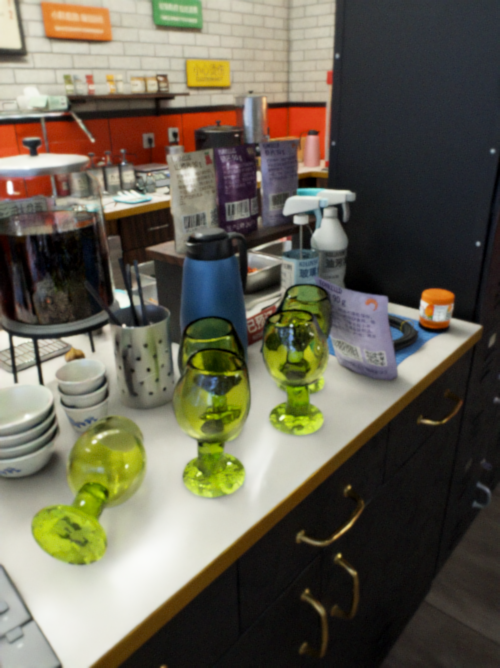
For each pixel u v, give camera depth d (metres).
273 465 0.752
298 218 1.145
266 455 0.772
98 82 3.131
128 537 0.635
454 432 1.260
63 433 0.833
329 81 3.660
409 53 1.117
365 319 0.868
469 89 1.064
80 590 0.568
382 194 1.261
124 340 0.841
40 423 0.709
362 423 0.841
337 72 1.235
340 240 1.213
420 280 1.269
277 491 0.703
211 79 3.737
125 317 0.913
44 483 0.727
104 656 0.503
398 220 1.256
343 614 0.941
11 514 0.674
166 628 0.583
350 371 0.996
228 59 3.835
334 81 1.247
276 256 1.643
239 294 0.953
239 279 0.953
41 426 0.701
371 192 1.278
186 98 3.643
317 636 0.943
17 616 0.519
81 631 0.525
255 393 0.931
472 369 1.271
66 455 0.782
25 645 0.492
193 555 0.608
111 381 0.981
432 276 1.246
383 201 1.266
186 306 0.949
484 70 1.035
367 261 1.348
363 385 0.948
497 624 1.499
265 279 1.556
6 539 0.636
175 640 0.603
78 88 2.892
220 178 1.190
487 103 1.050
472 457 1.511
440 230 1.197
